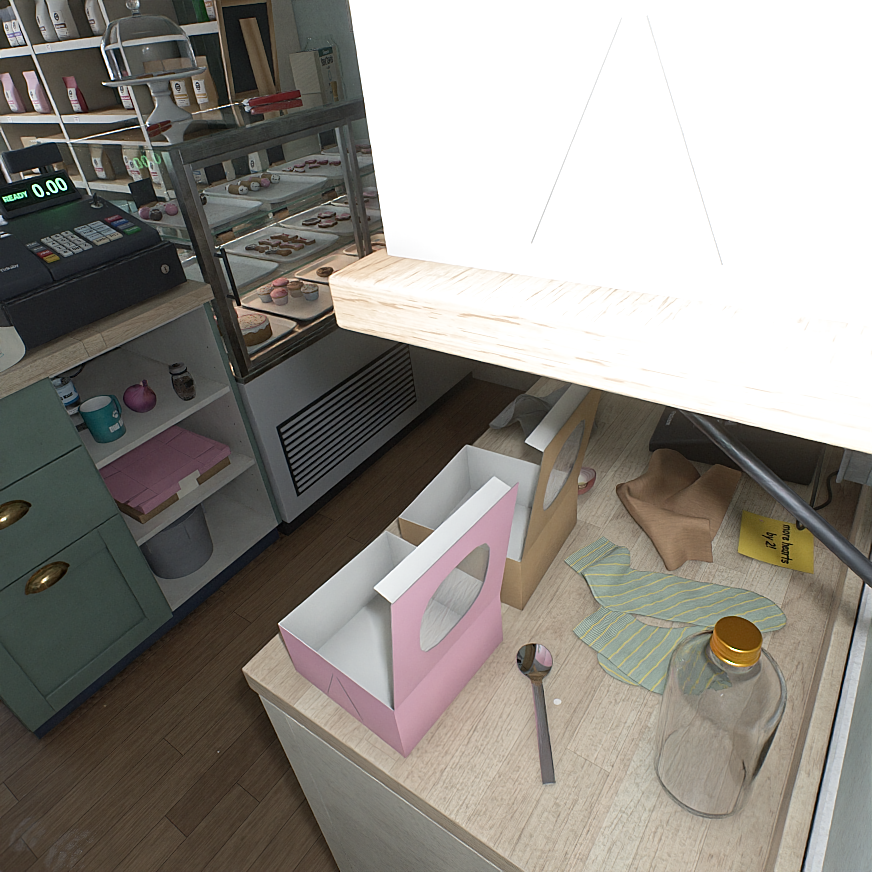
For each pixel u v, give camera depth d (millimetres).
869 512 642
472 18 194
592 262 213
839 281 173
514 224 223
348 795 662
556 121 195
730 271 188
